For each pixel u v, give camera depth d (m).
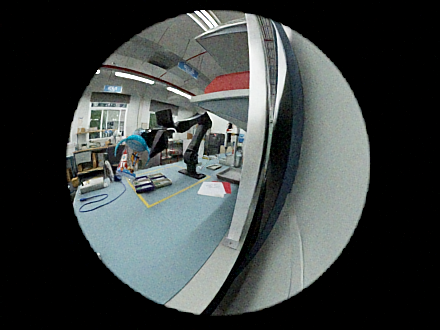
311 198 0.101
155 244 0.155
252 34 0.093
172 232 0.205
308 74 0.095
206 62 1.870
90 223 0.090
